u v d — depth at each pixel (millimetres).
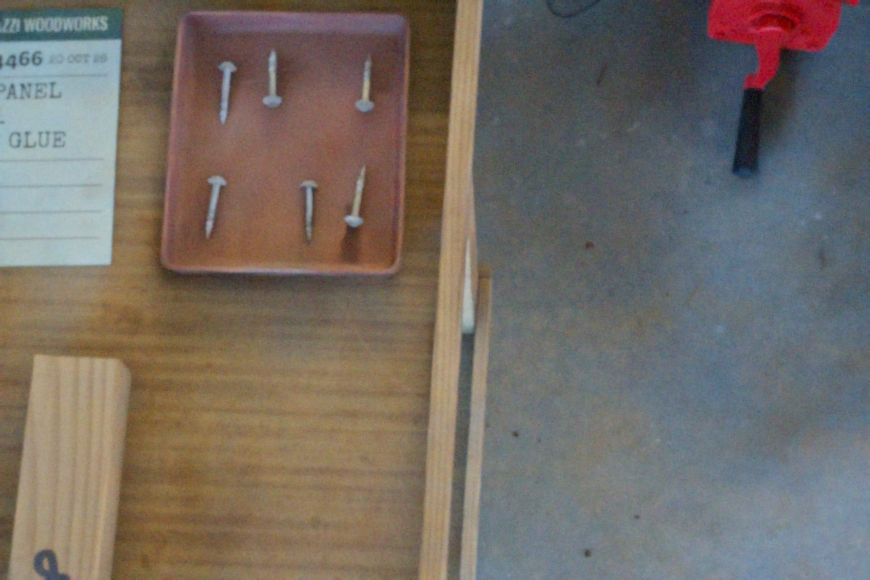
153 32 1002
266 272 946
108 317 958
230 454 935
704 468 1696
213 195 964
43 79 996
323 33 992
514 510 1693
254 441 936
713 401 1712
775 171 1772
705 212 1764
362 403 939
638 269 1751
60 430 910
